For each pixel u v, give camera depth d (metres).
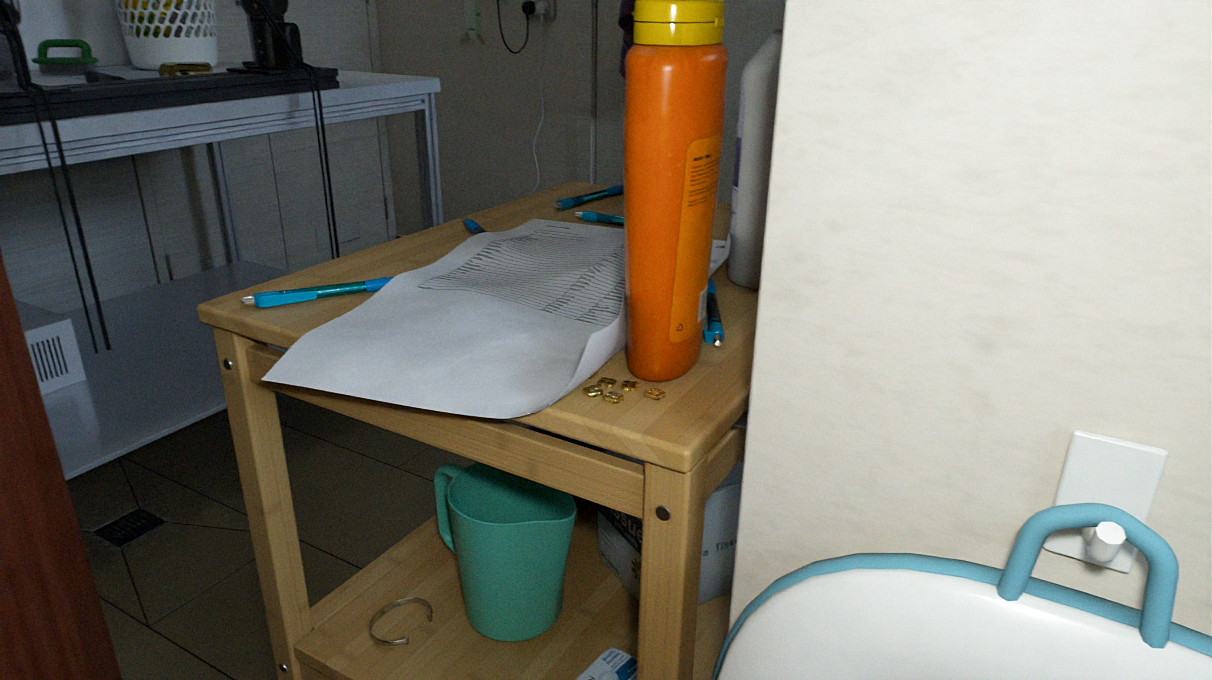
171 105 1.421
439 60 2.954
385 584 0.802
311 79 1.584
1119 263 0.297
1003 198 0.309
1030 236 0.309
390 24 3.014
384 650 0.722
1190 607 0.323
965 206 0.317
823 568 0.361
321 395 0.588
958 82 0.304
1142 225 0.289
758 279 0.646
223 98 1.502
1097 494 0.322
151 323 2.083
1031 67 0.291
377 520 1.703
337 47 2.906
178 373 1.814
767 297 0.373
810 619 0.359
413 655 0.717
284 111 1.606
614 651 0.701
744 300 0.631
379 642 0.725
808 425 0.383
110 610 1.449
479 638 0.737
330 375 0.517
